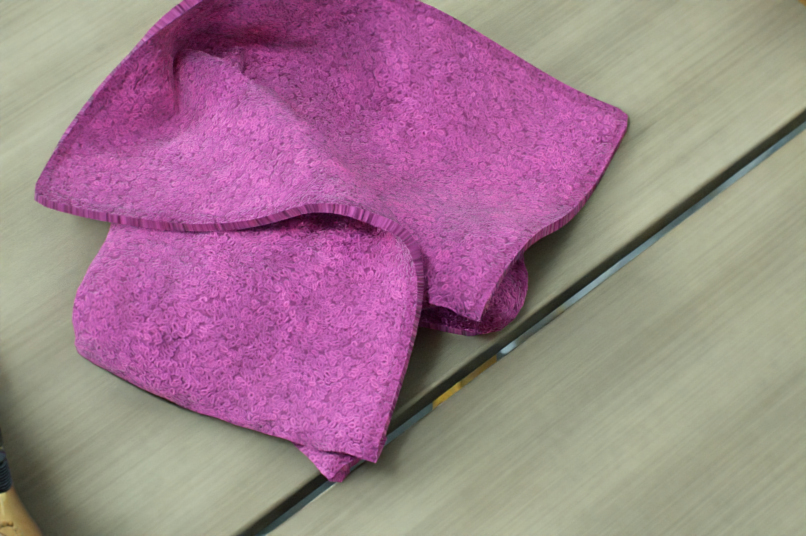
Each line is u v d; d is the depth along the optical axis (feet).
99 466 2.033
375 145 2.246
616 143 2.235
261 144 2.109
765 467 1.997
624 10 2.371
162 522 1.992
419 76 2.256
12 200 2.242
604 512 1.975
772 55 2.320
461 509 1.985
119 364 2.024
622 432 2.029
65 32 2.390
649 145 2.249
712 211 2.190
